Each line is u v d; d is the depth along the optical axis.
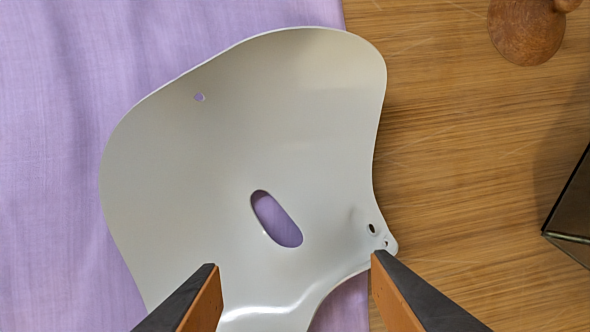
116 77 0.160
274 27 0.175
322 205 0.171
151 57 0.163
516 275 0.201
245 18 0.172
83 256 0.158
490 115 0.200
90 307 0.158
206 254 0.161
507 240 0.201
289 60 0.147
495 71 0.201
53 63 0.157
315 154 0.174
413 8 0.192
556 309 0.206
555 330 0.206
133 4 0.162
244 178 0.164
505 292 0.200
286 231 0.175
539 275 0.204
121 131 0.127
